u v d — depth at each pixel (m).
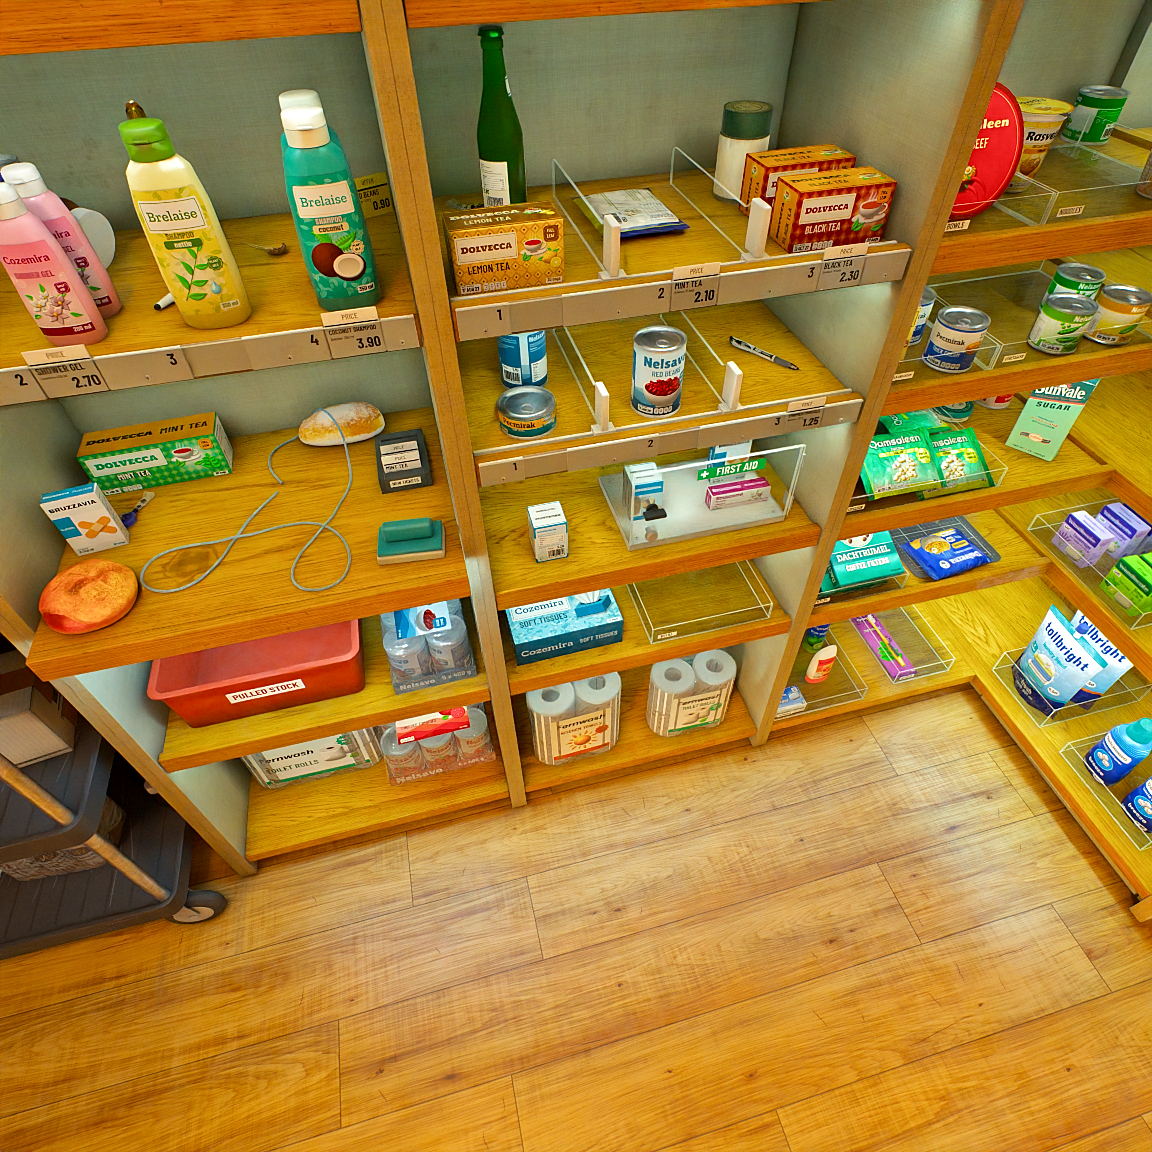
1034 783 1.753
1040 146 1.003
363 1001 1.447
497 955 1.502
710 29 1.027
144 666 1.273
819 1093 1.330
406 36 0.620
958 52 0.778
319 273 0.789
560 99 1.041
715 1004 1.434
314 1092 1.343
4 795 1.188
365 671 1.391
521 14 0.633
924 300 1.140
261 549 1.081
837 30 0.965
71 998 1.458
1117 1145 1.271
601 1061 1.370
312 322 0.788
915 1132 1.288
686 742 1.740
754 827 1.687
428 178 0.703
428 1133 1.298
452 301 0.829
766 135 1.000
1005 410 1.530
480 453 0.992
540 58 0.999
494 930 1.537
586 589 1.215
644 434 1.009
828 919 1.542
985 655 1.908
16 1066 1.379
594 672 1.401
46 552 1.040
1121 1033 1.389
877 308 0.997
